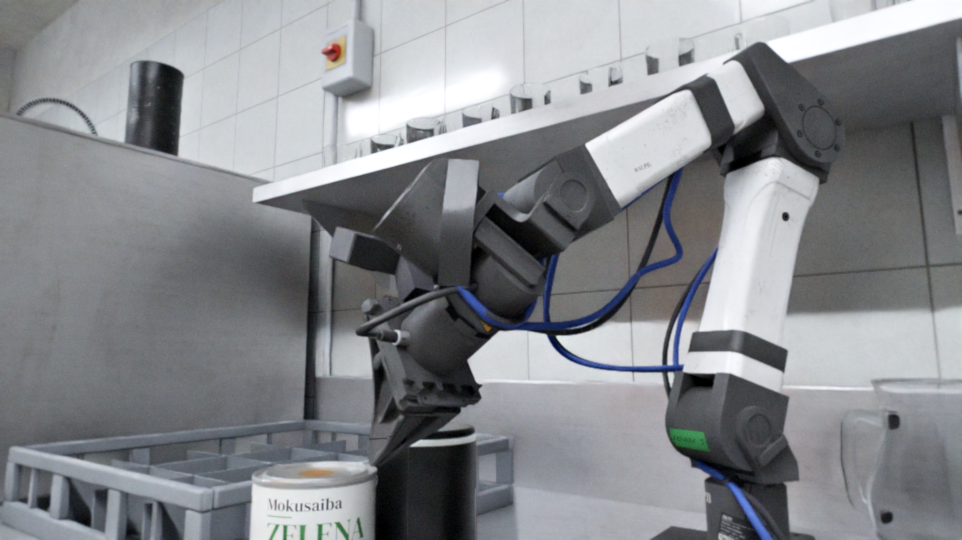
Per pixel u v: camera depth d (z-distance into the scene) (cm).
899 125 82.5
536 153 93.4
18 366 97.9
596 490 98.2
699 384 53.6
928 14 58.1
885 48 62.1
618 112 78.0
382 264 50.9
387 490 59.4
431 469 59.0
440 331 45.4
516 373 114.0
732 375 48.3
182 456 117.0
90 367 106.0
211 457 95.0
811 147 53.1
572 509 90.8
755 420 47.7
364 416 131.2
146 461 98.9
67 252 104.8
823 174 54.9
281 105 169.3
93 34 259.2
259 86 177.0
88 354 105.9
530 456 106.1
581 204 44.9
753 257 52.0
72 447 90.7
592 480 98.8
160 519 61.1
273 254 136.9
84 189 107.8
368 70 146.2
